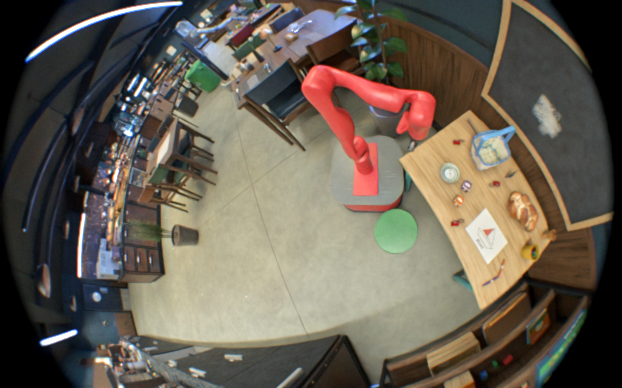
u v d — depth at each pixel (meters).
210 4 5.033
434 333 0.798
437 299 0.884
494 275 0.442
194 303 1.930
